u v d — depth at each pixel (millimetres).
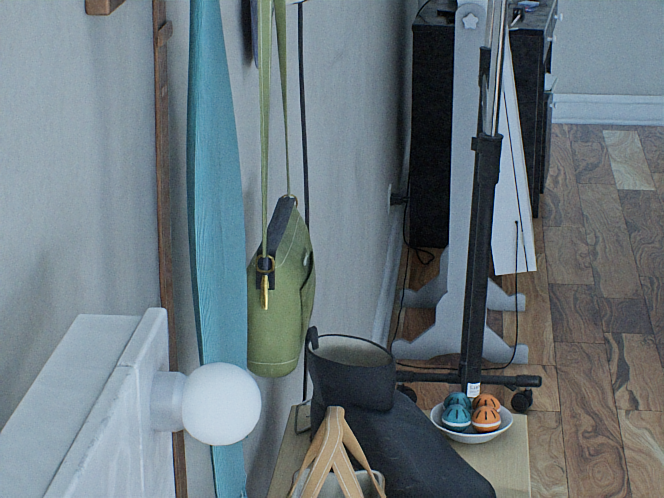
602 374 4338
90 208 1082
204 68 1216
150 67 1265
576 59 6758
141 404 789
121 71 1163
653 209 5706
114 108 1144
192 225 1228
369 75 3844
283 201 1751
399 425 1805
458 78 4135
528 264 4322
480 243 3114
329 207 2889
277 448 2210
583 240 5387
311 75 2498
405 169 5823
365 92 3725
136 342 802
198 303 1242
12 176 897
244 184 1806
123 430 749
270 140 2023
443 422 1989
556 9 5621
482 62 3784
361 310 3839
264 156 1566
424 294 4785
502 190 4254
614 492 3703
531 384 4071
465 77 4132
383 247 4709
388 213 4852
